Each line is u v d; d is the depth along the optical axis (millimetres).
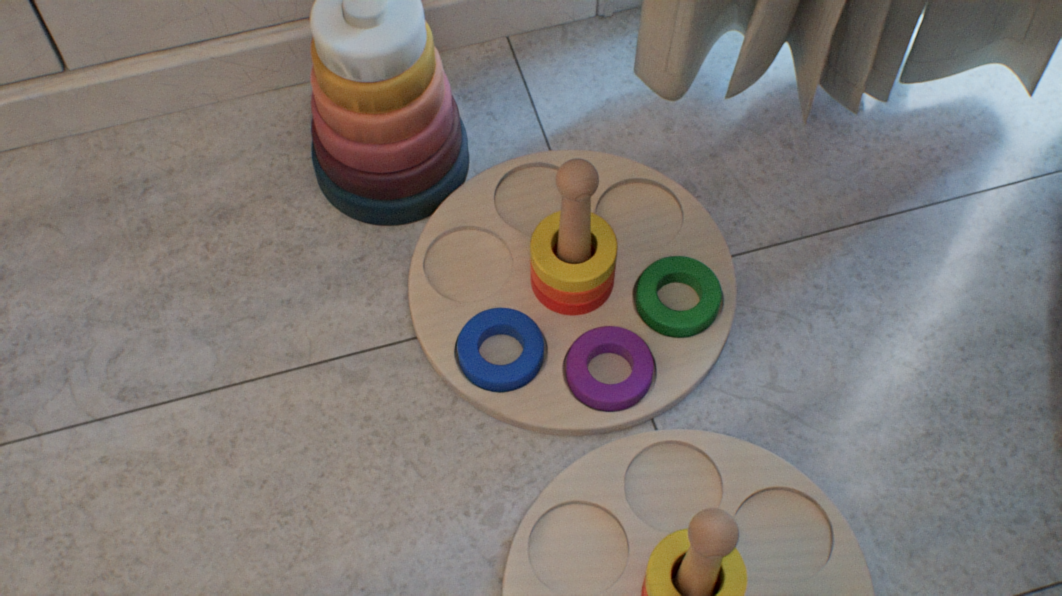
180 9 936
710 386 897
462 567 834
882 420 884
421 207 950
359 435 880
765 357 908
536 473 866
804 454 872
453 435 880
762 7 890
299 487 862
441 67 894
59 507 855
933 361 906
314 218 967
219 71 990
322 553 839
